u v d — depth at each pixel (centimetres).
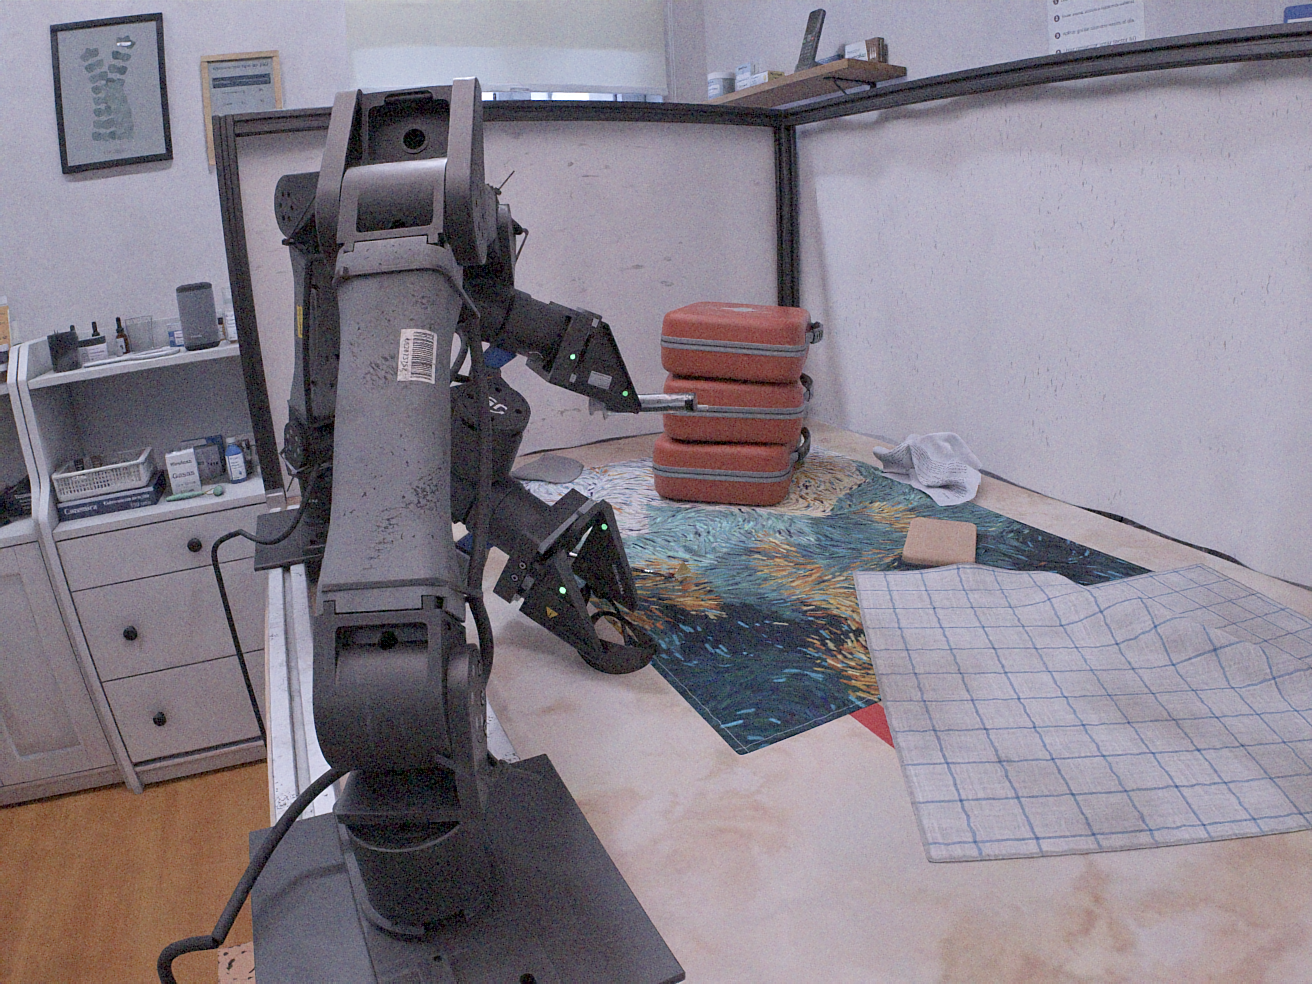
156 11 162.9
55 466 158.8
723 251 138.2
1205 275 73.8
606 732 56.3
